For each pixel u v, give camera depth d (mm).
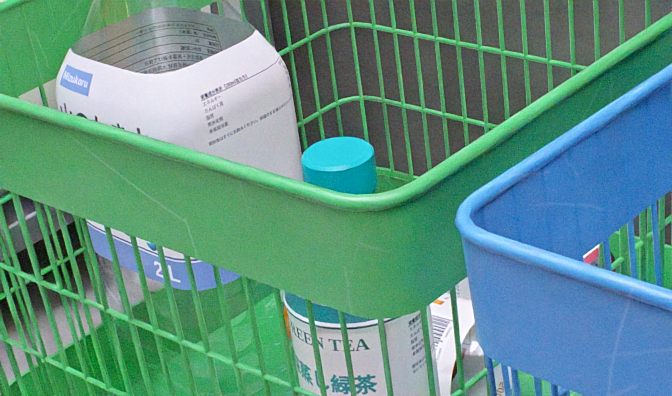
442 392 778
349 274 543
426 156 1038
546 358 494
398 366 666
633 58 620
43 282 707
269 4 1081
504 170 567
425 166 1043
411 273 541
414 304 547
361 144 652
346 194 527
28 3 781
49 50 797
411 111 1029
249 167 556
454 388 841
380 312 546
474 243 492
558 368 492
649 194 594
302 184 538
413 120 1031
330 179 638
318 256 550
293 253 559
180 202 594
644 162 586
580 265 464
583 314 472
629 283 451
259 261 577
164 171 592
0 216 704
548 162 539
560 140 543
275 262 570
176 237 608
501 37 881
